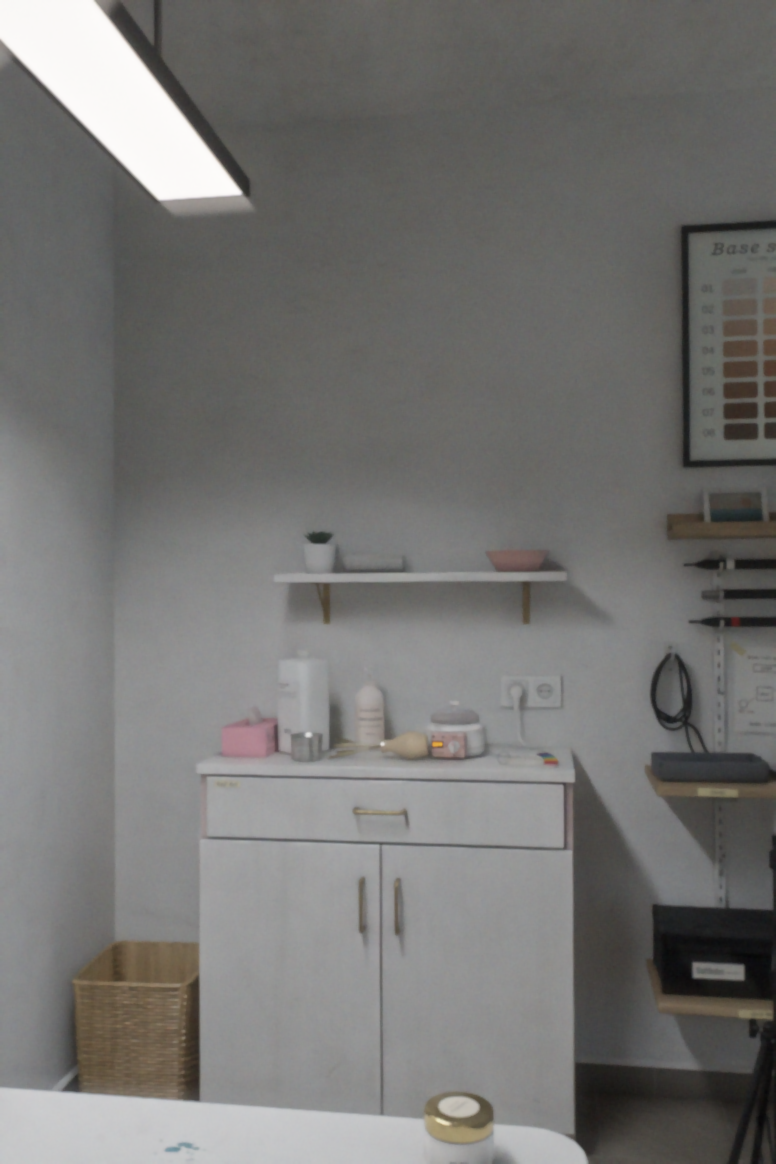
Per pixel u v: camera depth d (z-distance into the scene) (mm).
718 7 2201
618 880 2584
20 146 2312
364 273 2699
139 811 2780
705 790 2264
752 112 2552
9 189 2263
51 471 2447
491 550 2641
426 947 2287
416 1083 2287
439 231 2670
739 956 2296
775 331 2531
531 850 2255
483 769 2274
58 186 2491
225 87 2538
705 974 2303
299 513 2720
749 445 2537
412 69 2455
